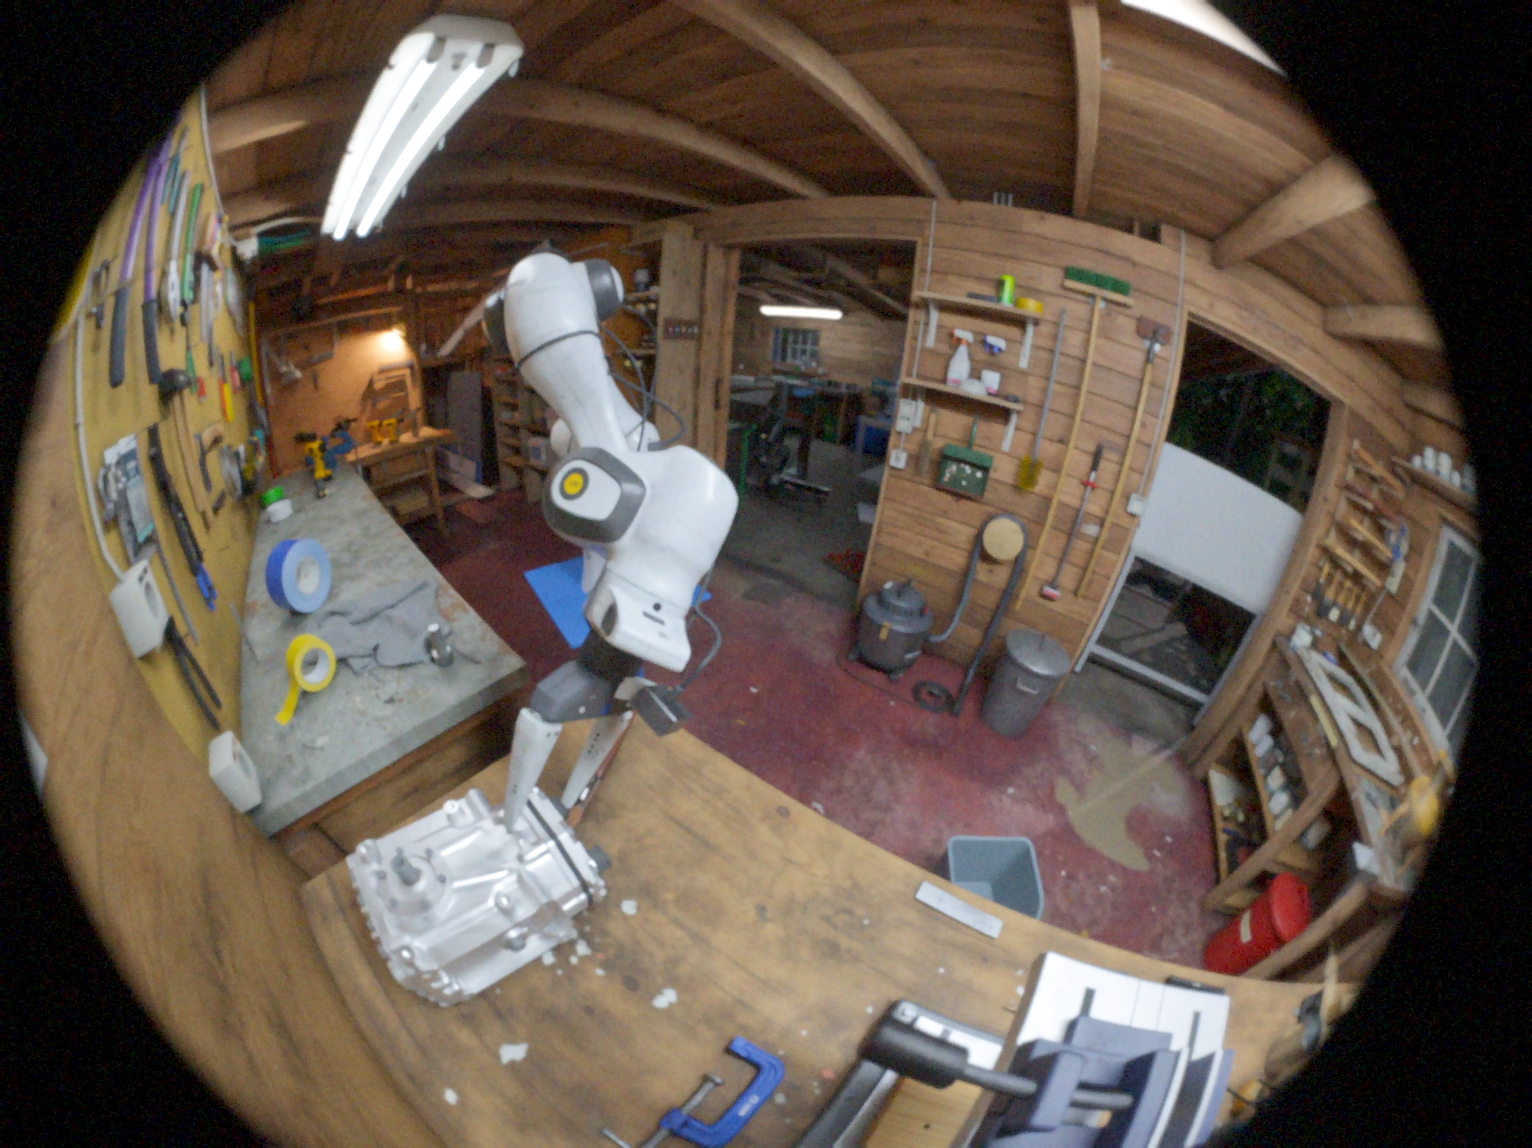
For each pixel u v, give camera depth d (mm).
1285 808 661
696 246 2093
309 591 624
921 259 1561
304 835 344
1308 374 614
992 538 1780
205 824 158
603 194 1866
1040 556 1762
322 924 258
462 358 4201
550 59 514
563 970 323
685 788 557
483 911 269
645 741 621
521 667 602
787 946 377
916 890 434
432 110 400
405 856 252
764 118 1018
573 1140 155
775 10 402
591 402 487
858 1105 203
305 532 927
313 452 1257
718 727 1768
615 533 364
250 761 295
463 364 4599
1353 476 553
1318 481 763
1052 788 1490
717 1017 303
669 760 596
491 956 277
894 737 1767
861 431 4245
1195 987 191
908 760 1658
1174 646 2455
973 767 1618
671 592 372
